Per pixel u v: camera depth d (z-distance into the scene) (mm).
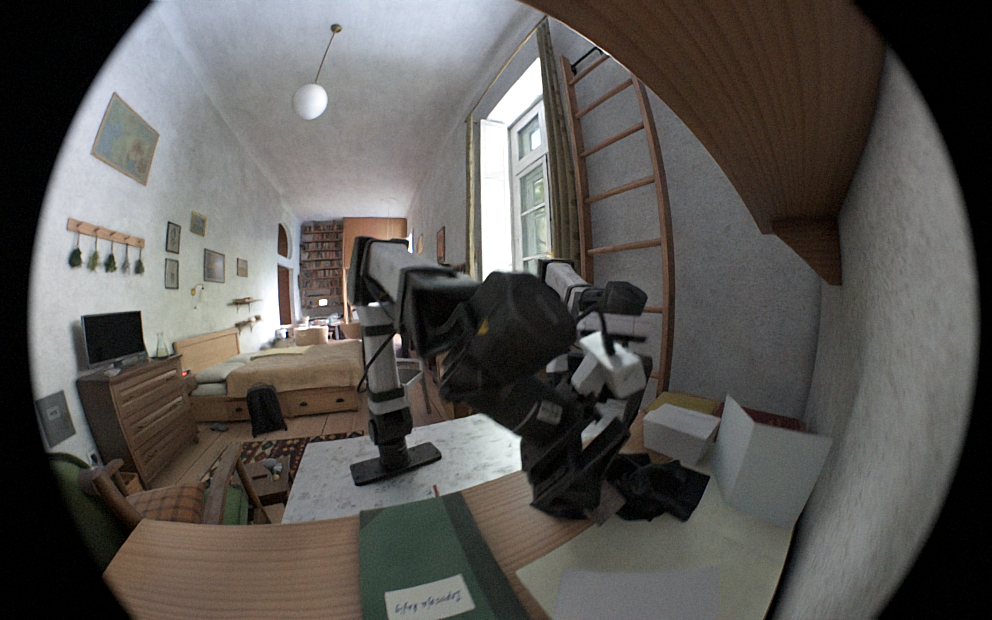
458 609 144
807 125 80
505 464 483
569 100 1042
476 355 171
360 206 5918
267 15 627
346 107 2279
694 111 125
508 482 363
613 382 175
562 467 187
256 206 2944
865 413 84
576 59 1059
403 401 434
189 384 1206
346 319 6836
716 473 285
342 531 230
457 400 197
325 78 1680
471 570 191
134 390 540
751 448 210
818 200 175
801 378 461
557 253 1325
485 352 164
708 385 768
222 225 2030
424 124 3020
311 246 6326
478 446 554
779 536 138
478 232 2526
